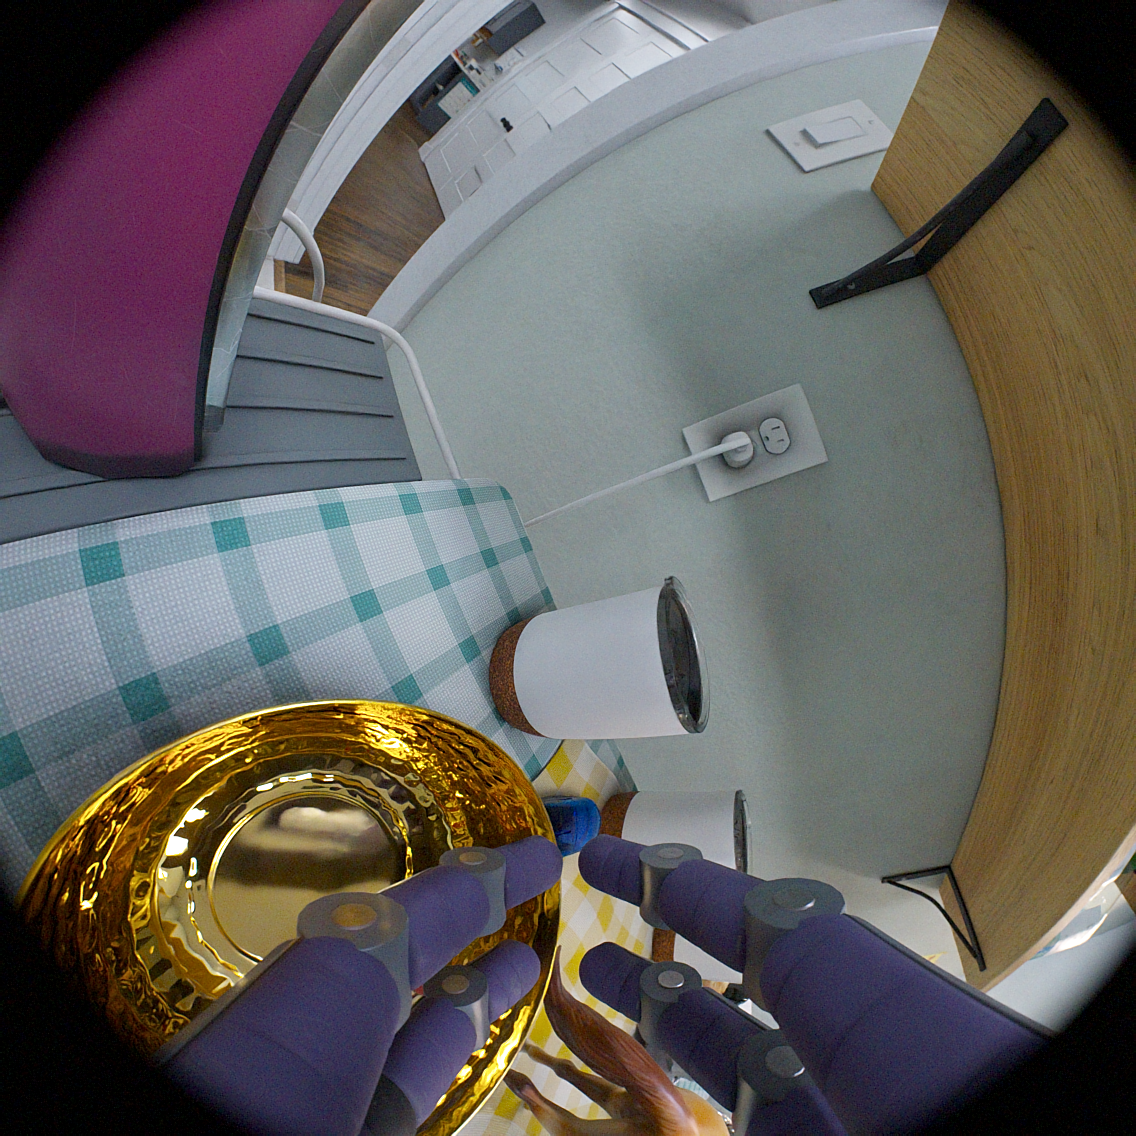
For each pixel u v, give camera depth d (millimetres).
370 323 174
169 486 68
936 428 184
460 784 110
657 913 55
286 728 71
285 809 66
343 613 114
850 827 293
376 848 85
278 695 81
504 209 270
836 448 231
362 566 127
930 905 236
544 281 299
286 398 118
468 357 366
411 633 140
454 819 108
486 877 57
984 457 166
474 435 391
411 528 158
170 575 58
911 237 112
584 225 261
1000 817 146
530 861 71
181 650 57
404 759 104
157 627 52
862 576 245
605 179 233
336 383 146
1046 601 123
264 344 106
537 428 351
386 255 1223
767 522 275
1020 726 146
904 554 222
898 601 232
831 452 234
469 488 207
